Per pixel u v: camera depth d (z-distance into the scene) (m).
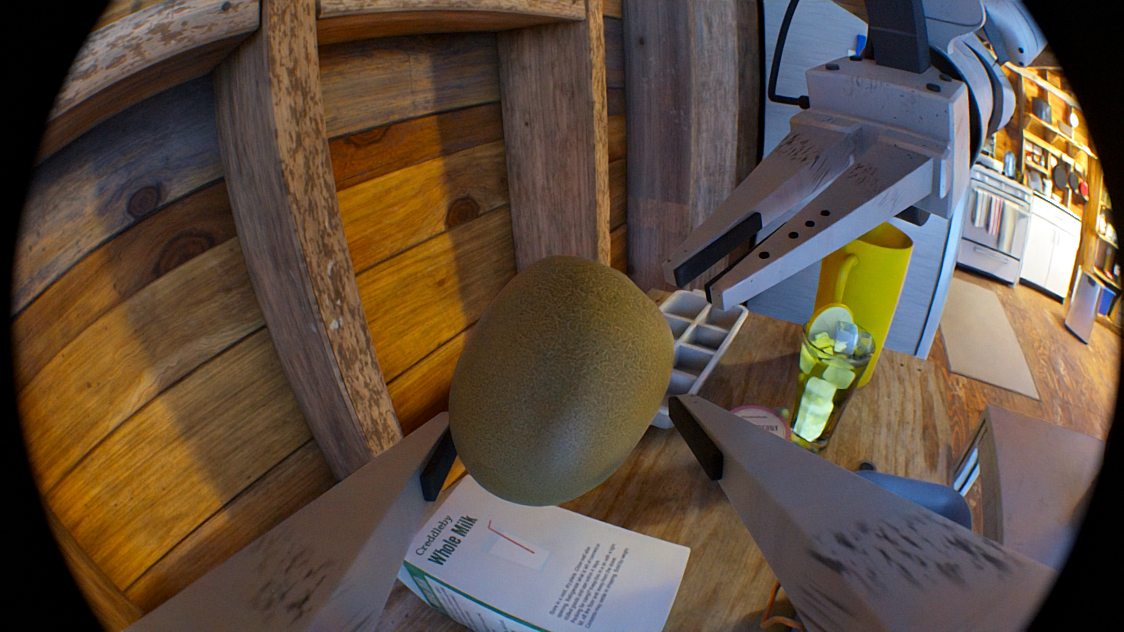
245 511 0.399
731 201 0.119
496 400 0.071
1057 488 0.254
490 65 0.572
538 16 0.431
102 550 0.204
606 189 0.627
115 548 0.224
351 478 0.064
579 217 0.634
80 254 0.195
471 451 0.074
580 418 0.070
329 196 0.287
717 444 0.072
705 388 0.593
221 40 0.179
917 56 0.113
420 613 0.336
